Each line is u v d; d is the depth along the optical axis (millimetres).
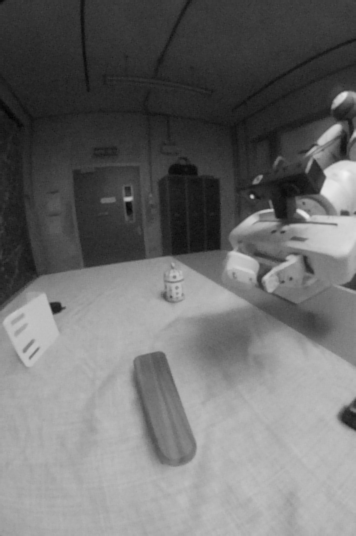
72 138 1947
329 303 436
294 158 1861
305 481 83
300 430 144
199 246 2715
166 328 402
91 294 608
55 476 91
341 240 117
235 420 180
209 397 221
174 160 2625
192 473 119
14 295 600
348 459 83
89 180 2243
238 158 2879
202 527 60
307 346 291
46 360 278
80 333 377
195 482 108
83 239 2443
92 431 162
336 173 187
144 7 459
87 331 387
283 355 282
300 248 147
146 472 119
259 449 136
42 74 892
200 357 305
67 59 834
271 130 1968
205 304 507
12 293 601
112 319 443
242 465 121
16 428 131
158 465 128
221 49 973
